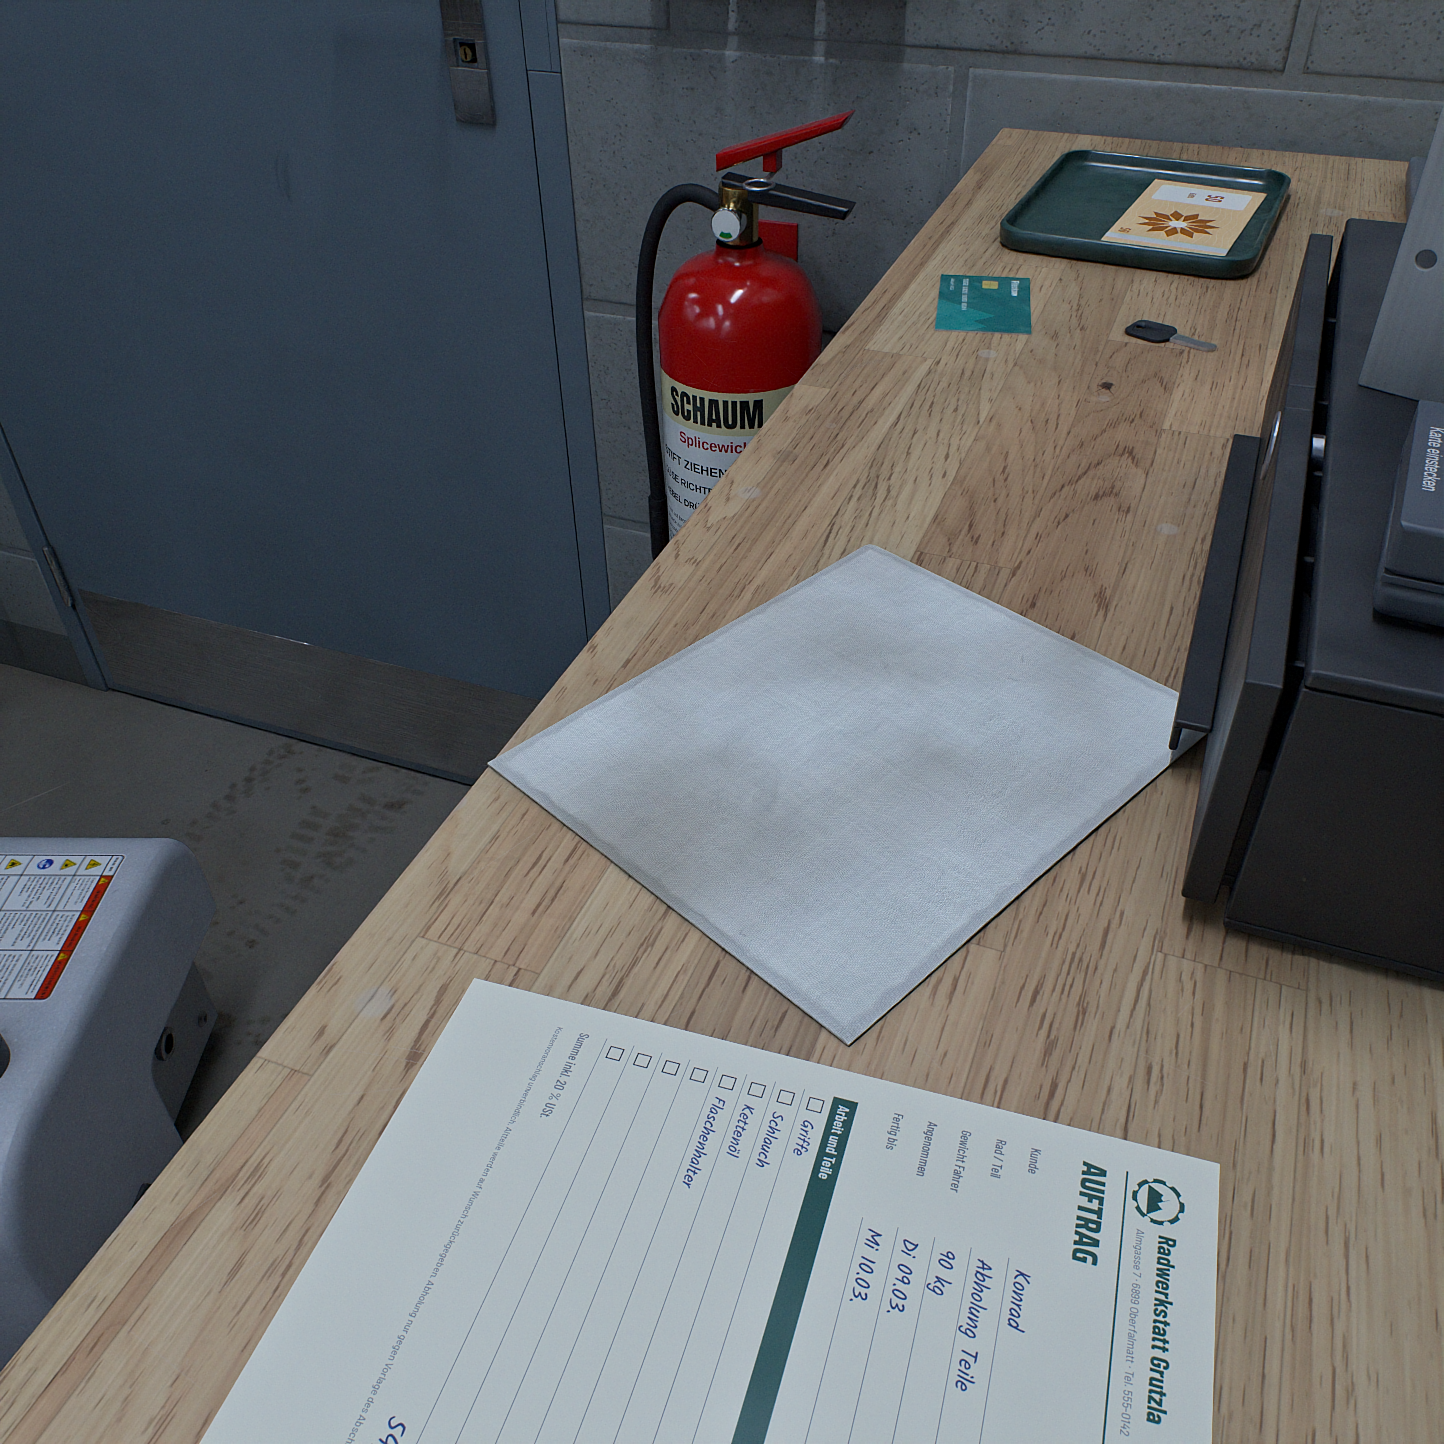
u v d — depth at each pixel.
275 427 1.583
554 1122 0.345
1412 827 0.343
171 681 1.983
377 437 1.532
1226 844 0.371
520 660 1.670
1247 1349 0.296
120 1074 1.183
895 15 1.048
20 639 2.063
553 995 0.378
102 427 1.698
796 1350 0.297
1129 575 0.543
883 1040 0.363
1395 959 0.371
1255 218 0.863
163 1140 1.268
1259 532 0.427
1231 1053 0.358
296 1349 0.300
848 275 1.194
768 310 1.089
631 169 1.211
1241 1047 0.359
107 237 1.501
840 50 1.082
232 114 1.339
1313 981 0.376
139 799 1.865
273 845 1.787
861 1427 0.284
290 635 1.812
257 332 1.503
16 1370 0.298
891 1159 0.334
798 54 1.096
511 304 1.352
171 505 1.741
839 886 0.407
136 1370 0.297
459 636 1.685
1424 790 0.335
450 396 1.455
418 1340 0.301
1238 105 0.997
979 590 0.536
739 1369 0.294
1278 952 0.385
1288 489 0.412
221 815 1.836
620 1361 0.296
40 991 1.134
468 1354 0.298
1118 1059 0.357
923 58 1.062
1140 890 0.405
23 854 1.267
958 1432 0.283
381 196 1.332
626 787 0.445
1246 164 0.966
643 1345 0.299
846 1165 0.333
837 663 0.496
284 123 1.323
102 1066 1.151
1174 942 0.389
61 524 1.853
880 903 0.401
